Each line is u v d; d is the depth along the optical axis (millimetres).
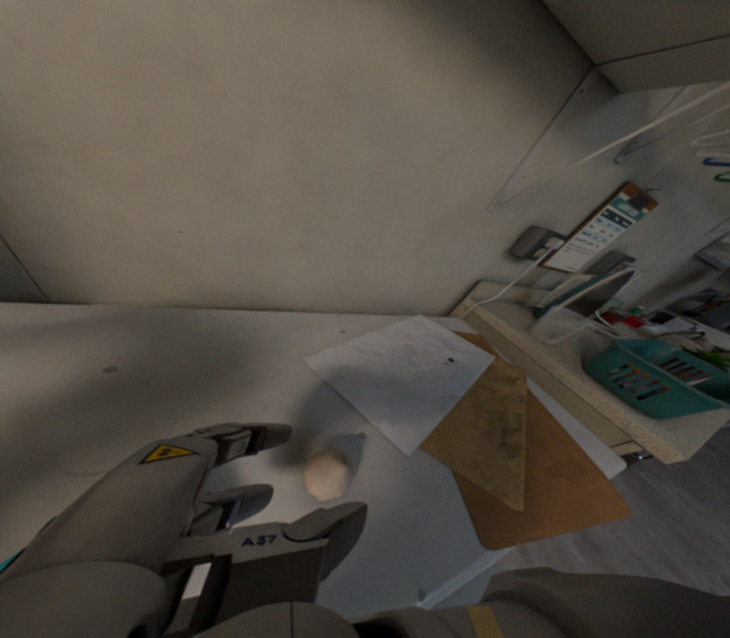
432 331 583
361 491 246
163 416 252
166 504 86
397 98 343
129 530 75
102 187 324
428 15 290
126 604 54
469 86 357
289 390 325
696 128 543
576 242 728
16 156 281
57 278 394
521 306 857
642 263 1010
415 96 348
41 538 70
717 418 535
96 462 206
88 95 262
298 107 320
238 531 98
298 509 219
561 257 767
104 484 87
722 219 917
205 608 79
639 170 592
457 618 60
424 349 504
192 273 456
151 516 80
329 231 472
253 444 181
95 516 76
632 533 1049
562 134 459
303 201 414
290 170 373
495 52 336
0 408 219
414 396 379
